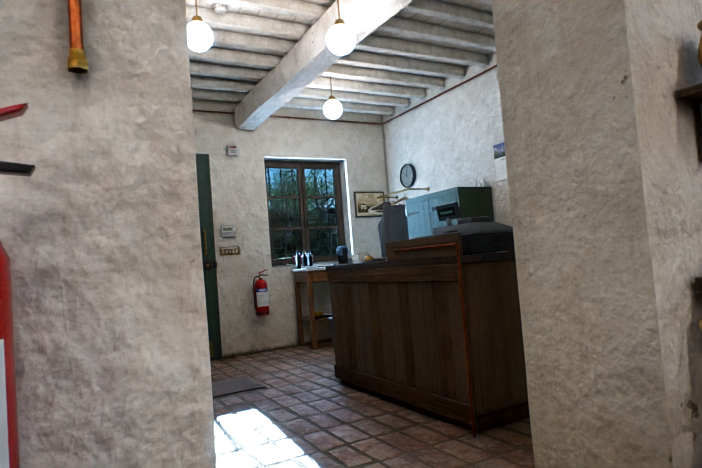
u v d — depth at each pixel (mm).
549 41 1524
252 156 5999
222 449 2718
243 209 5896
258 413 3348
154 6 754
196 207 759
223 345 5662
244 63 4660
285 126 6230
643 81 1333
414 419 2972
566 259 1506
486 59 5149
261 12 3978
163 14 759
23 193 657
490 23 4274
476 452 2406
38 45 678
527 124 1608
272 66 4781
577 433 1496
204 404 742
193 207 757
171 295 732
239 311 5778
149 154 733
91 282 685
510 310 2830
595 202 1413
